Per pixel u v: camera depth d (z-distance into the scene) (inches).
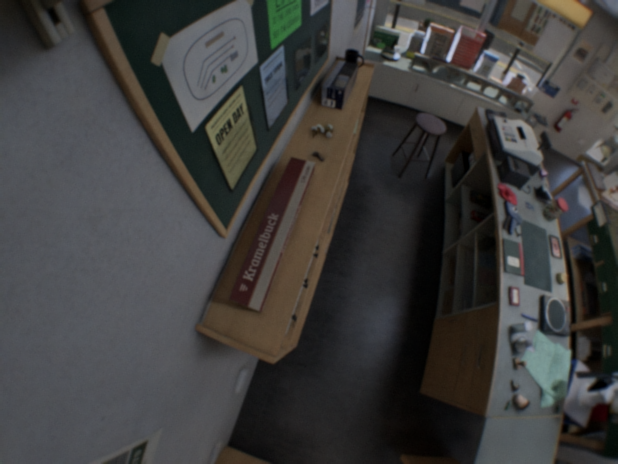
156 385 17.44
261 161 29.03
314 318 72.51
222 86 16.43
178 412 22.20
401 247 84.34
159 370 17.81
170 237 16.79
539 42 77.26
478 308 47.56
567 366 31.32
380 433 55.13
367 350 67.84
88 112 7.67
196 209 19.41
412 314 73.05
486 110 69.39
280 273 27.71
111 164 9.98
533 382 31.22
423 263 81.50
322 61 40.40
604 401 23.51
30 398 5.38
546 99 86.91
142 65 9.12
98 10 5.40
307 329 70.83
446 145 110.82
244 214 30.05
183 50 11.25
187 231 18.90
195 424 27.80
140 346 14.94
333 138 38.19
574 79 78.12
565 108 94.41
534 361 33.16
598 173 62.55
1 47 2.85
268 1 16.89
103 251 10.67
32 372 5.87
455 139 113.65
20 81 4.11
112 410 11.55
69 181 7.75
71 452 6.98
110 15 6.13
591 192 64.26
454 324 55.42
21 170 5.29
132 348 14.00
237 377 46.89
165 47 9.90
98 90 7.73
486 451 25.98
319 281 78.21
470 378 39.66
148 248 14.56
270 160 33.39
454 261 76.11
